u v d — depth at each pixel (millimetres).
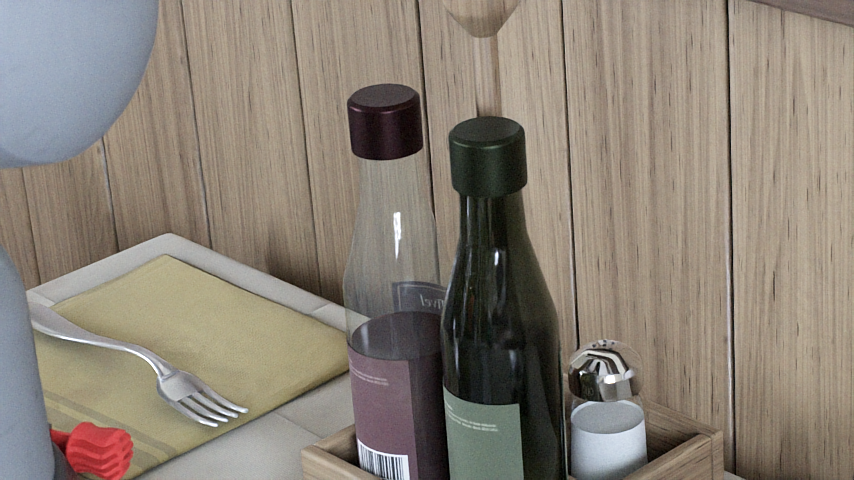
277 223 1383
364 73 1266
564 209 1182
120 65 682
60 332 1252
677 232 1123
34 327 1264
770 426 1120
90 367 1228
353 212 1319
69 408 1188
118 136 1486
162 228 1484
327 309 1275
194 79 1396
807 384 1090
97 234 1549
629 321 1172
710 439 1017
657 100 1101
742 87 1055
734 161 1076
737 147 1071
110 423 1170
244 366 1216
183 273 1324
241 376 1206
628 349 1006
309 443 1140
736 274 1101
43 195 1586
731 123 1070
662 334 1157
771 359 1103
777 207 1065
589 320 1196
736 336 1116
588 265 1181
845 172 1025
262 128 1360
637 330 1170
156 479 1119
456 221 1251
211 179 1420
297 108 1328
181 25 1390
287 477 1111
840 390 1075
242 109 1368
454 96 1216
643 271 1151
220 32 1358
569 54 1136
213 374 1211
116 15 673
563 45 1144
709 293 1120
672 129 1100
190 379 1185
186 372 1189
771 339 1098
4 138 669
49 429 871
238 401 1178
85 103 677
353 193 1313
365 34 1253
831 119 1021
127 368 1224
